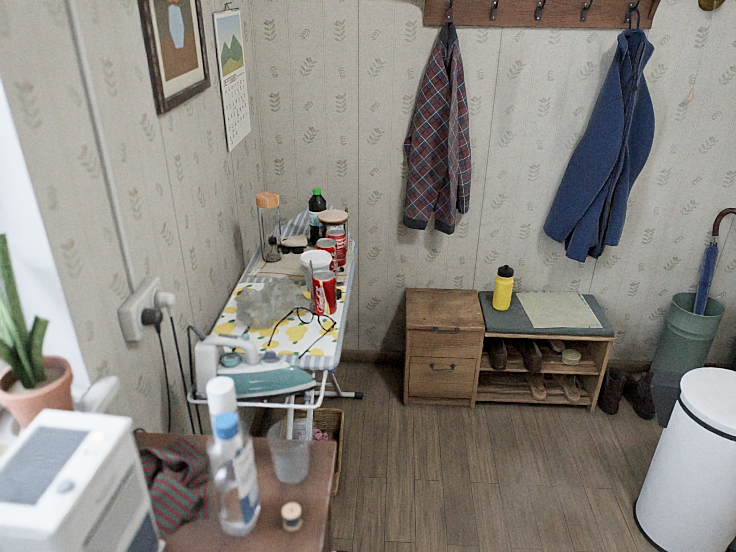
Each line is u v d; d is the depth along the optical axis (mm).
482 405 2493
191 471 1012
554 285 2507
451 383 2414
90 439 745
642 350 2649
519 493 2066
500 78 2094
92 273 1035
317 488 1031
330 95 2162
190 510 977
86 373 1026
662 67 2039
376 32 2042
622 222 2170
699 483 1672
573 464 2191
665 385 1729
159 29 1261
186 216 1495
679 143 2169
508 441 2300
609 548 1865
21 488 673
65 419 778
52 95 894
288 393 1278
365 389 2586
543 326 2249
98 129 1018
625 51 1892
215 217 1737
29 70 835
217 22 1659
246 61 2024
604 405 2443
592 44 2017
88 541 685
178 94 1365
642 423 2395
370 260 2502
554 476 2138
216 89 1703
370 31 2041
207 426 1726
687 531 1761
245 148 2053
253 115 2150
